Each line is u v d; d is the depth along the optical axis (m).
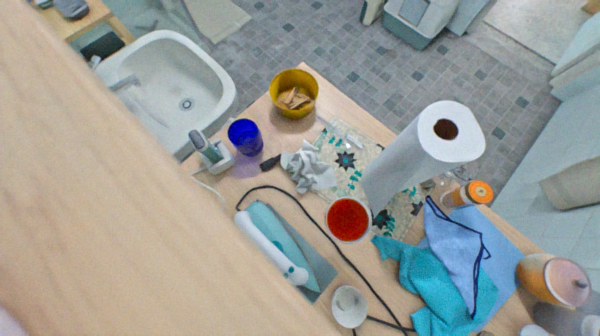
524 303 0.534
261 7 2.018
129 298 0.078
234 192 0.604
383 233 0.573
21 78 0.104
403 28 1.839
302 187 0.600
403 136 0.401
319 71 1.820
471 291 0.517
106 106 0.100
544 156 1.434
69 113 0.099
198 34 1.672
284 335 0.075
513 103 1.755
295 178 0.611
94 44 1.134
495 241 0.573
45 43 0.110
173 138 0.702
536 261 0.500
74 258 0.082
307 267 0.512
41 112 0.099
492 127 1.688
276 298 0.079
